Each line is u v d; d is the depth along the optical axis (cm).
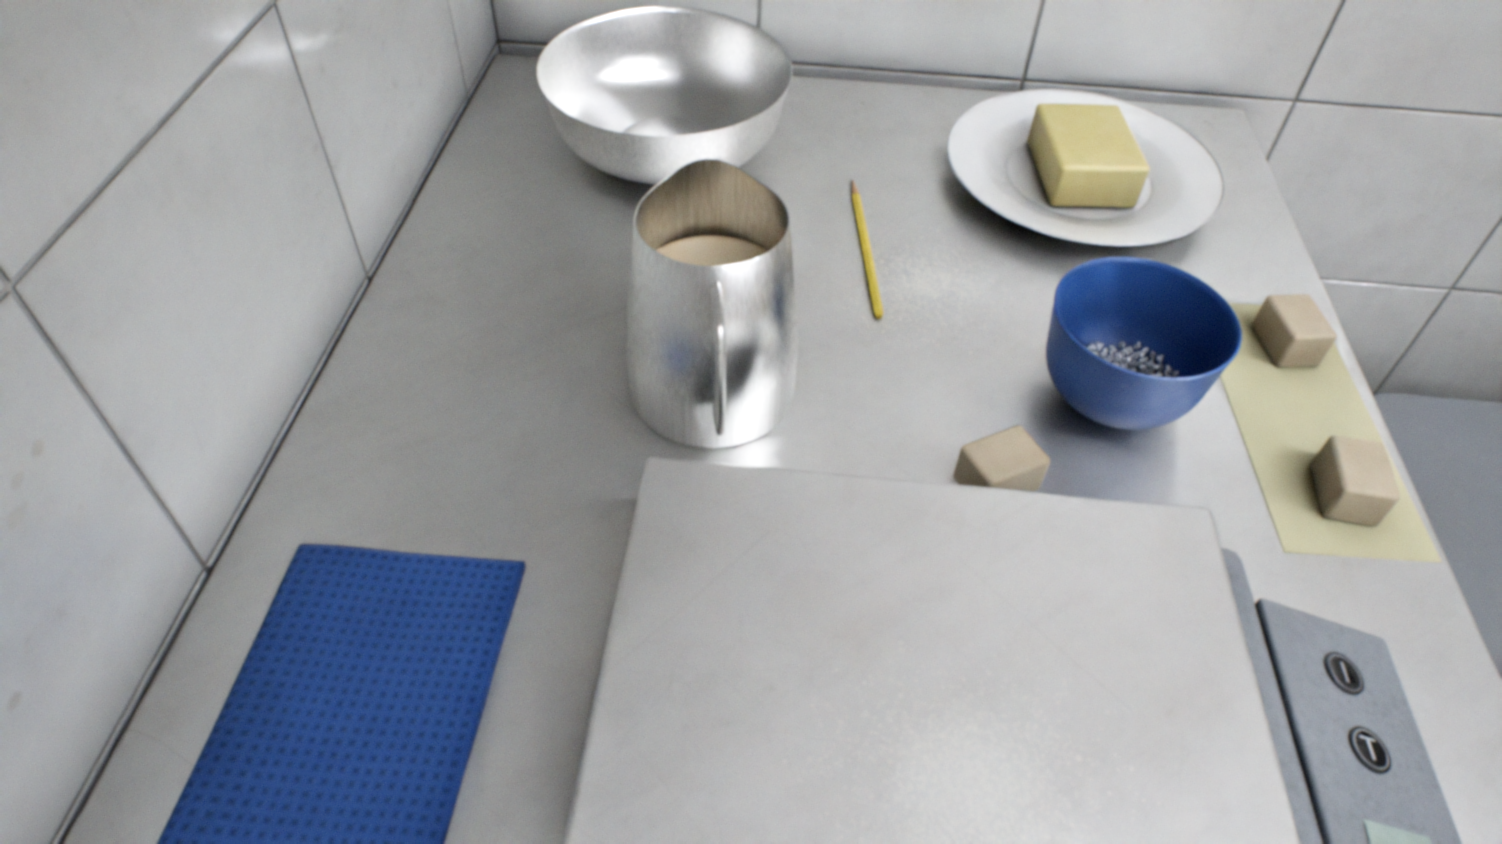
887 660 43.4
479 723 48.3
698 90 85.8
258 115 55.0
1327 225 100.2
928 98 89.2
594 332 67.3
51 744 43.4
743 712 41.5
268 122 56.1
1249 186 81.3
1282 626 47.4
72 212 41.8
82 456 43.7
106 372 44.8
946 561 47.0
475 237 73.9
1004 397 64.3
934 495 49.6
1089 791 39.7
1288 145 94.0
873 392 64.3
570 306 69.0
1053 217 75.6
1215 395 65.0
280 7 56.3
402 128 74.2
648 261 52.8
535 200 77.2
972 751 40.7
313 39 60.2
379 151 70.6
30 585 41.4
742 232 60.7
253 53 54.0
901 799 39.3
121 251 45.0
